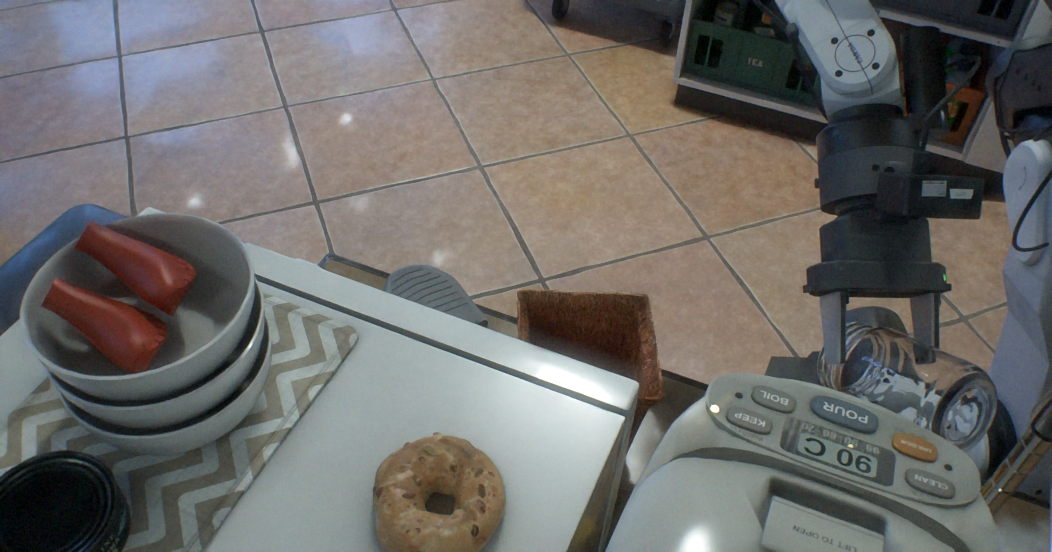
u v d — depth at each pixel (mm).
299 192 2281
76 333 551
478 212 2245
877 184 722
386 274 1083
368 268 1089
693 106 2594
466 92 2623
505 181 2336
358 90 2615
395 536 519
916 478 528
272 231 2174
